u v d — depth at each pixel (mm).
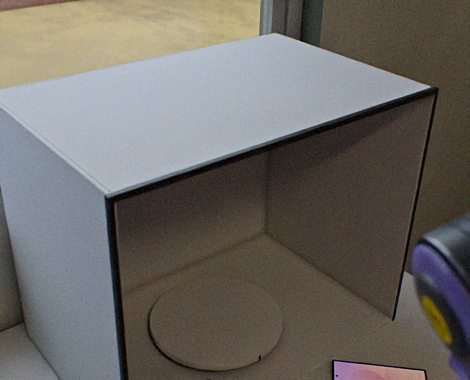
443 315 351
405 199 1075
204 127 821
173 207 1225
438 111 1785
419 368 1088
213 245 1342
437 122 1805
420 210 1950
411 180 1052
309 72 1020
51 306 956
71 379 988
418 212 1947
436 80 1715
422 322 1191
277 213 1372
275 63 1055
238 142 784
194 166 721
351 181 1164
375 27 1464
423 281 362
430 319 379
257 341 1095
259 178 1349
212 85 957
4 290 1116
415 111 1005
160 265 1267
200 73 1003
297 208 1312
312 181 1250
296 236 1343
